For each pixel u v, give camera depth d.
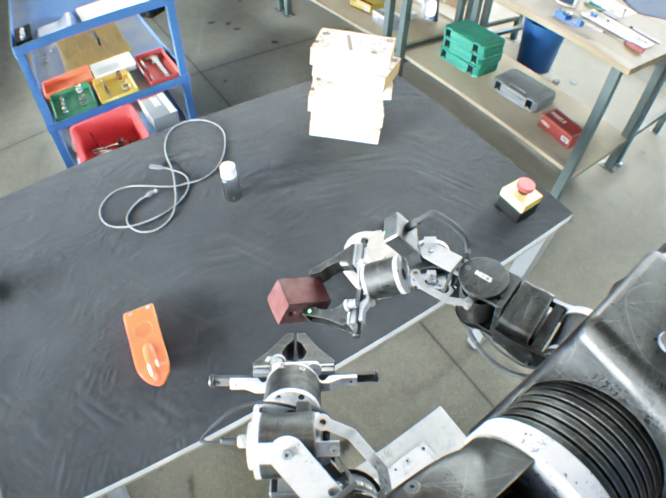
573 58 2.961
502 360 1.477
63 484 0.581
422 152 1.086
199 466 1.239
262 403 0.369
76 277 0.829
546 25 1.492
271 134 1.119
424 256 0.578
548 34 2.508
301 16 3.182
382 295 0.622
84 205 0.954
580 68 2.866
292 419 0.345
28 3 1.522
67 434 0.633
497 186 1.015
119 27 2.021
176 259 0.864
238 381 0.447
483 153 1.091
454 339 1.531
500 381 1.428
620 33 1.451
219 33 2.995
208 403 0.683
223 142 1.097
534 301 0.506
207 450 1.272
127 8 1.334
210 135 1.115
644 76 2.899
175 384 0.701
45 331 0.750
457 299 0.536
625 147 2.098
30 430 0.630
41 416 0.647
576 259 1.764
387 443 1.300
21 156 2.140
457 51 2.261
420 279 0.566
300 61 2.728
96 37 1.834
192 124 1.145
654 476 0.170
